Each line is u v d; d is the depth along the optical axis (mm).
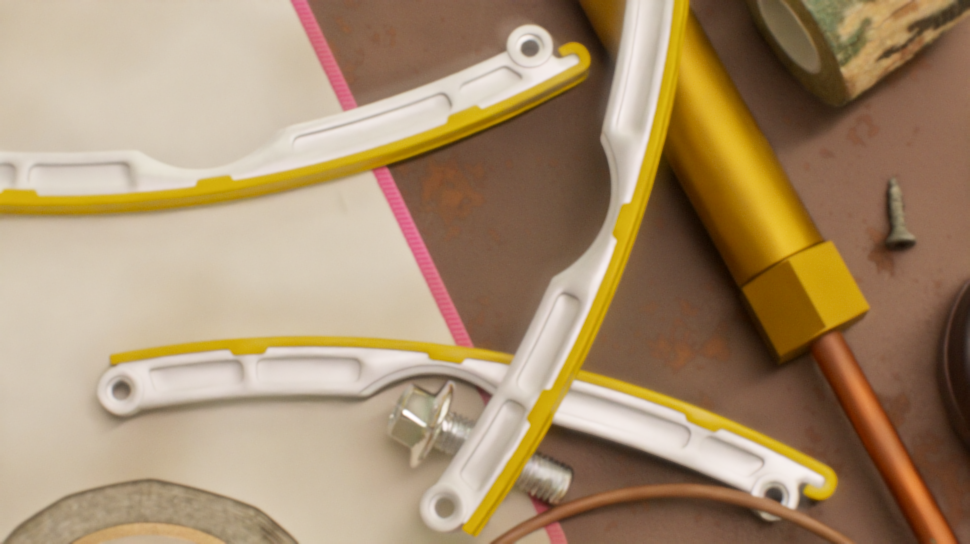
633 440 614
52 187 625
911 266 636
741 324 632
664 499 622
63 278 631
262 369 618
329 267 632
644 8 615
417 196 639
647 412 617
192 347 615
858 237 637
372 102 645
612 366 630
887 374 630
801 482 613
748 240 609
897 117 645
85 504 569
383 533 617
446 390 604
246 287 630
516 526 614
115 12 646
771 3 632
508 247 636
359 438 622
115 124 640
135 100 641
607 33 628
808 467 613
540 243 637
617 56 628
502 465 594
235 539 568
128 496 570
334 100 641
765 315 608
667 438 617
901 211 635
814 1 598
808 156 642
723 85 620
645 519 621
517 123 644
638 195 601
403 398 604
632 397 616
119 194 624
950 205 639
